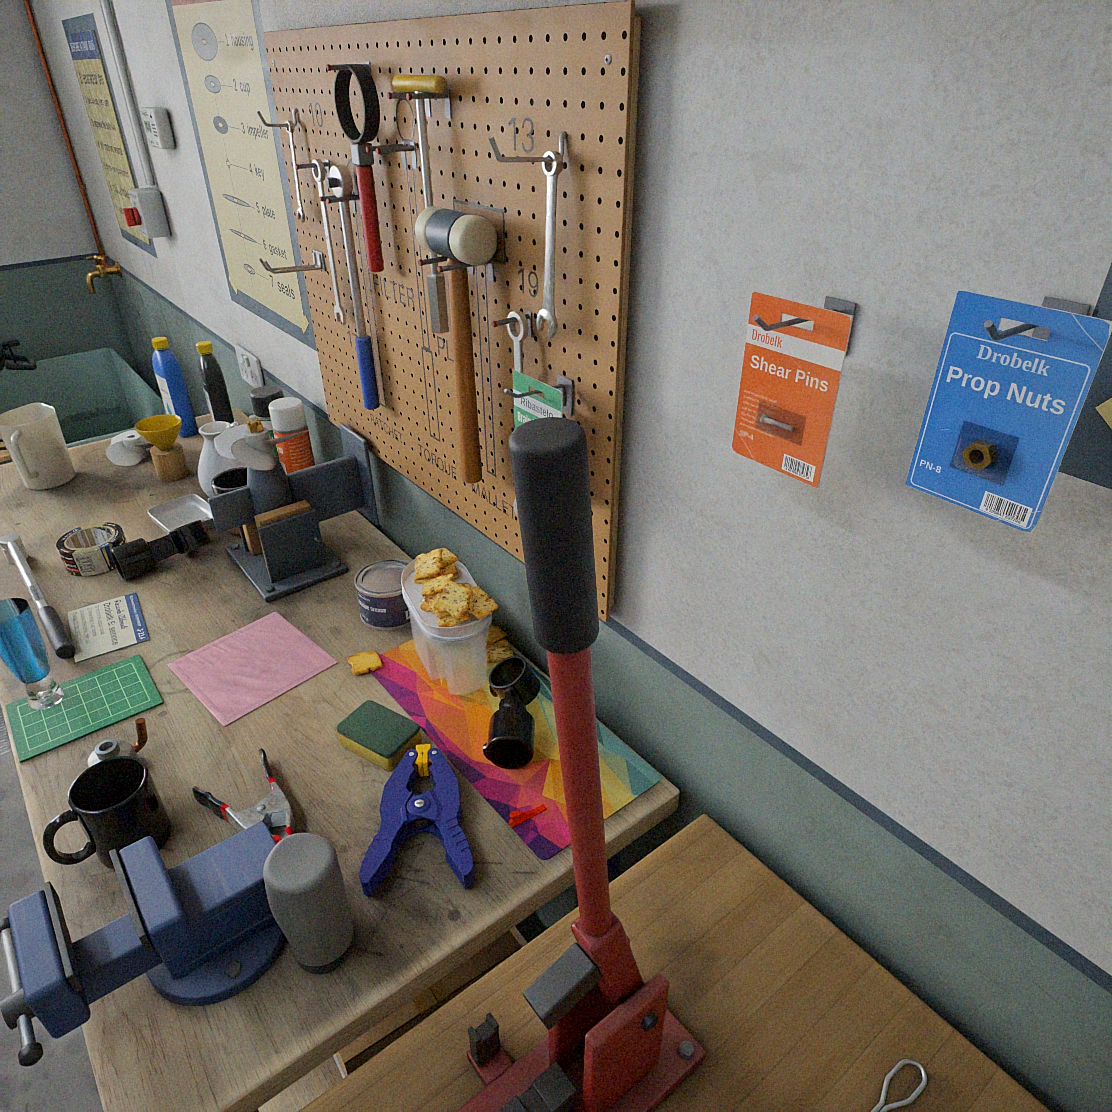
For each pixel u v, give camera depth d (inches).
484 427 39.82
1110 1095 24.45
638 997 23.39
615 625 38.07
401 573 48.72
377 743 38.43
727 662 32.30
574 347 31.79
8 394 109.81
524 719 38.43
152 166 76.18
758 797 33.71
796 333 21.77
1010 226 18.43
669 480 31.30
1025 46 16.95
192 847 34.85
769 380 23.08
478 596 41.20
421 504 51.82
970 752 24.35
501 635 46.71
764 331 22.62
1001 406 18.02
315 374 59.48
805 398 22.28
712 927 31.47
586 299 30.18
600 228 28.23
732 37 22.46
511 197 31.70
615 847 35.72
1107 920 22.53
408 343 43.42
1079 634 20.41
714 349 27.08
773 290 24.33
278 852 28.07
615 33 24.65
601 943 20.87
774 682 30.44
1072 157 16.98
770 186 23.16
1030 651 21.66
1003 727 23.13
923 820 26.80
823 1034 27.94
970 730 24.08
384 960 30.40
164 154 71.56
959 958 27.61
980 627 22.63
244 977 29.27
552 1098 24.32
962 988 27.98
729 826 36.20
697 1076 26.83
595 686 41.67
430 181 34.65
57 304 112.49
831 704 28.41
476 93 31.19
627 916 31.91
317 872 27.39
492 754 38.37
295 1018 28.56
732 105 23.23
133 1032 28.15
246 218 59.82
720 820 36.61
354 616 49.27
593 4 24.94
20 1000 26.39
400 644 46.88
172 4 56.97
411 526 54.52
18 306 109.67
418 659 45.60
